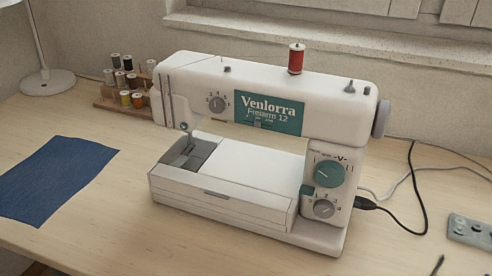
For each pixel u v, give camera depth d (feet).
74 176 2.837
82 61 4.377
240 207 2.301
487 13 2.912
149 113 3.525
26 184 2.753
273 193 2.315
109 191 2.709
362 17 3.332
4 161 2.977
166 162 2.543
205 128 3.410
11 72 3.961
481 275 2.170
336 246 2.192
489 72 2.771
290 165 2.535
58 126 3.405
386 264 2.224
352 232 2.423
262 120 2.084
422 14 3.145
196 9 3.802
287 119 2.020
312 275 2.155
